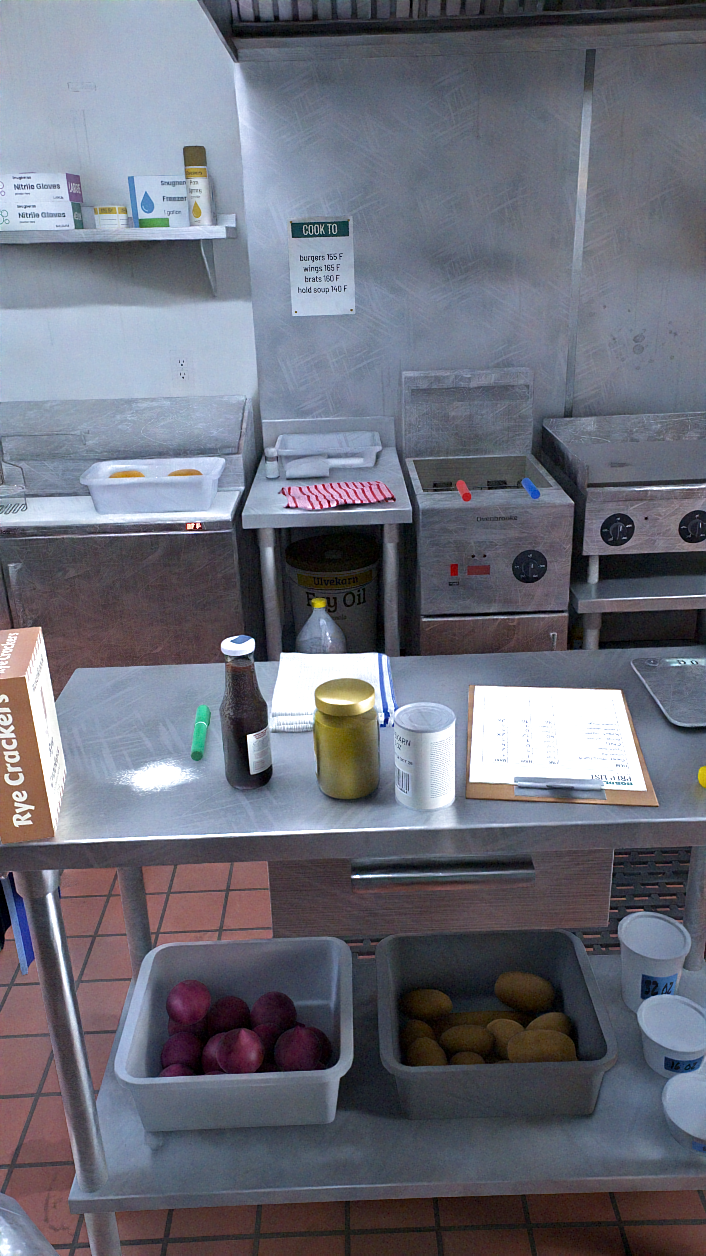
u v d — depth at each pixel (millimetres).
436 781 1129
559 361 3075
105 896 2442
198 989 1586
